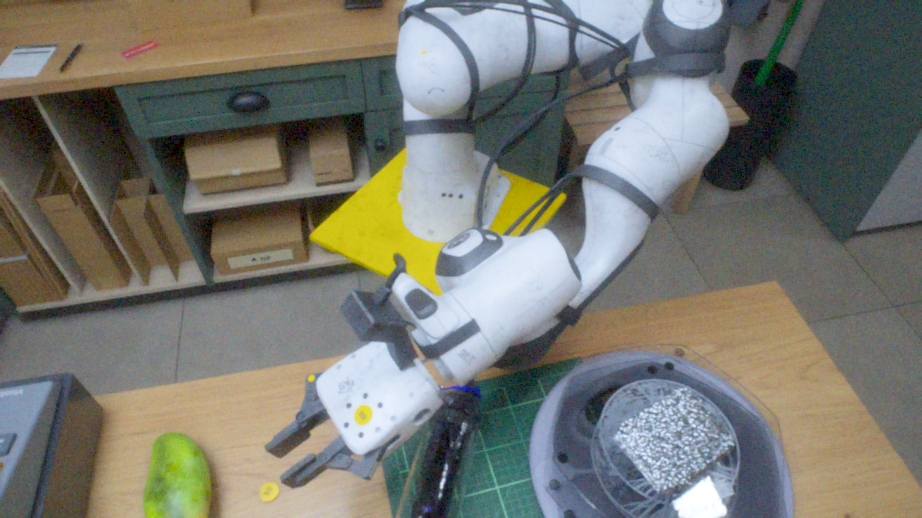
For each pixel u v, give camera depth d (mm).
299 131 2061
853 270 2214
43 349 1973
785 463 754
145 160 2099
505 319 610
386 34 1530
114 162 1905
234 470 762
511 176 1192
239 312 2078
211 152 1736
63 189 1862
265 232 2022
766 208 2431
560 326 744
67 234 1804
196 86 1494
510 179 1186
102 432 794
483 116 886
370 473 584
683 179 741
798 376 855
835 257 2257
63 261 1893
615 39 781
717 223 2373
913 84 1898
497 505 733
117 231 1824
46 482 653
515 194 1158
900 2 1895
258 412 816
